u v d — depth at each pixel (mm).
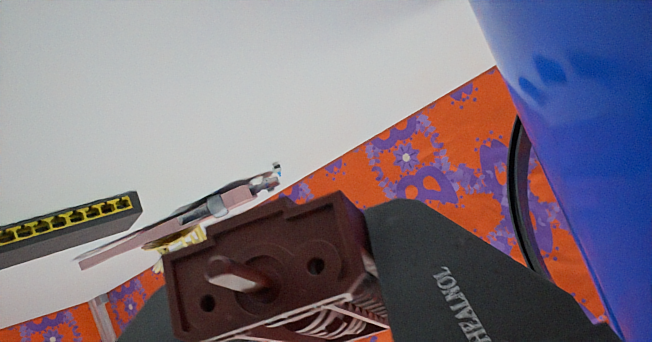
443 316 114
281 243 141
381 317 193
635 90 216
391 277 130
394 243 142
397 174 800
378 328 211
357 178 834
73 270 799
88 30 273
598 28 223
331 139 716
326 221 139
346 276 134
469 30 533
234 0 304
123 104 366
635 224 232
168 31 305
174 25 302
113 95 348
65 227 514
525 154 406
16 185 417
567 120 250
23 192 436
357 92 568
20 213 478
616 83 222
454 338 108
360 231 146
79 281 902
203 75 376
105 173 475
